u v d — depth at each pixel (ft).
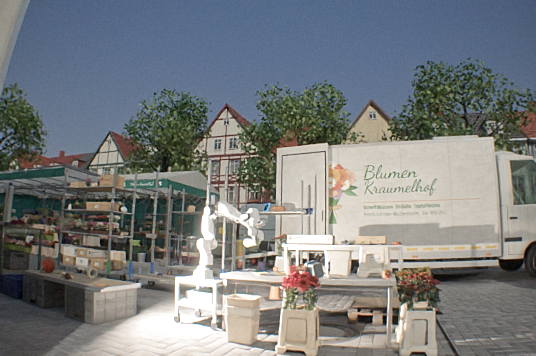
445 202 19.348
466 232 18.571
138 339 7.908
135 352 6.909
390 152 21.095
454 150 19.678
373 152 21.478
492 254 17.743
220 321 10.583
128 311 10.157
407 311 7.230
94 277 10.710
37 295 9.696
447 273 24.675
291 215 22.167
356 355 7.282
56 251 26.613
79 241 26.408
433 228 19.331
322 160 21.833
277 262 20.055
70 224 30.755
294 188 22.412
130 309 10.268
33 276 9.935
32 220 33.190
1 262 10.871
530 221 17.426
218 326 9.480
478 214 18.494
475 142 19.275
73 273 11.270
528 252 17.334
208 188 15.230
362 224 20.897
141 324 9.387
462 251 18.440
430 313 7.009
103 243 29.123
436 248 19.046
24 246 29.244
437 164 19.918
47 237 29.101
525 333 7.335
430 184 19.866
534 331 7.346
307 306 7.860
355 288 8.565
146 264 29.922
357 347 7.944
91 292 8.839
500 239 17.721
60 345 6.565
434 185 19.767
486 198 18.477
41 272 10.411
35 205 50.608
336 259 9.669
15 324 7.324
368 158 21.523
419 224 19.675
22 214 48.010
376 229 20.539
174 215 40.871
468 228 18.569
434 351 6.707
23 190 48.644
